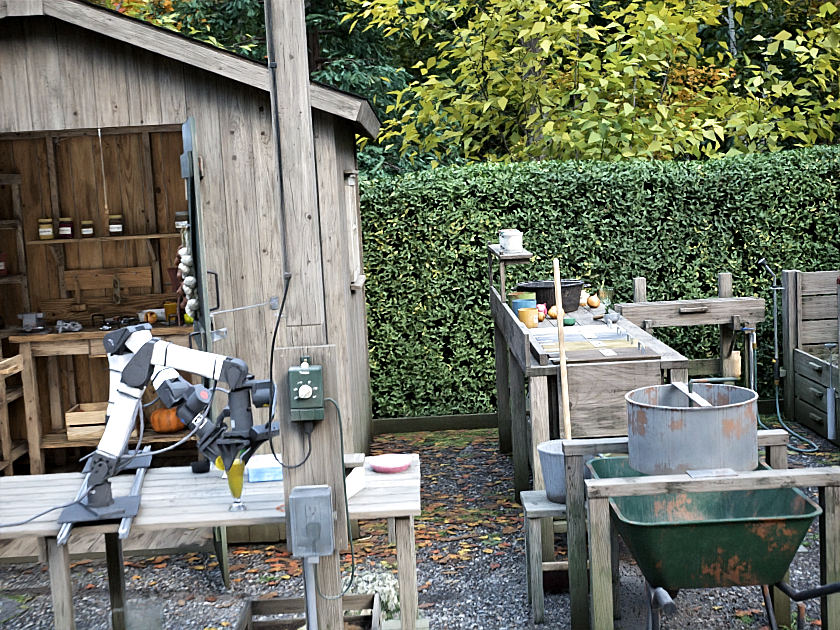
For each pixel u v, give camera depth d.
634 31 11.454
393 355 7.685
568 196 7.576
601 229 7.590
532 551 4.248
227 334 5.280
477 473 6.497
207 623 4.481
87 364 7.292
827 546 3.550
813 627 4.126
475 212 7.643
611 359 4.748
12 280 7.128
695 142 9.128
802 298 7.337
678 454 3.631
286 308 2.835
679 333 7.705
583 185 7.594
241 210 5.216
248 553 5.276
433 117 10.745
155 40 4.995
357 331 6.482
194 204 4.680
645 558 3.520
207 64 5.008
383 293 7.665
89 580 5.046
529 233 7.604
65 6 4.977
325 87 5.026
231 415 3.025
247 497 3.193
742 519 3.426
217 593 4.796
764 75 9.464
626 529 3.557
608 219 7.594
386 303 7.722
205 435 3.383
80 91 5.152
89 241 7.204
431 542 5.289
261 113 5.168
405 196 7.609
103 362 7.291
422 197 7.650
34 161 7.146
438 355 7.670
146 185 7.104
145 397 7.318
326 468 2.863
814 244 7.623
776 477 3.519
